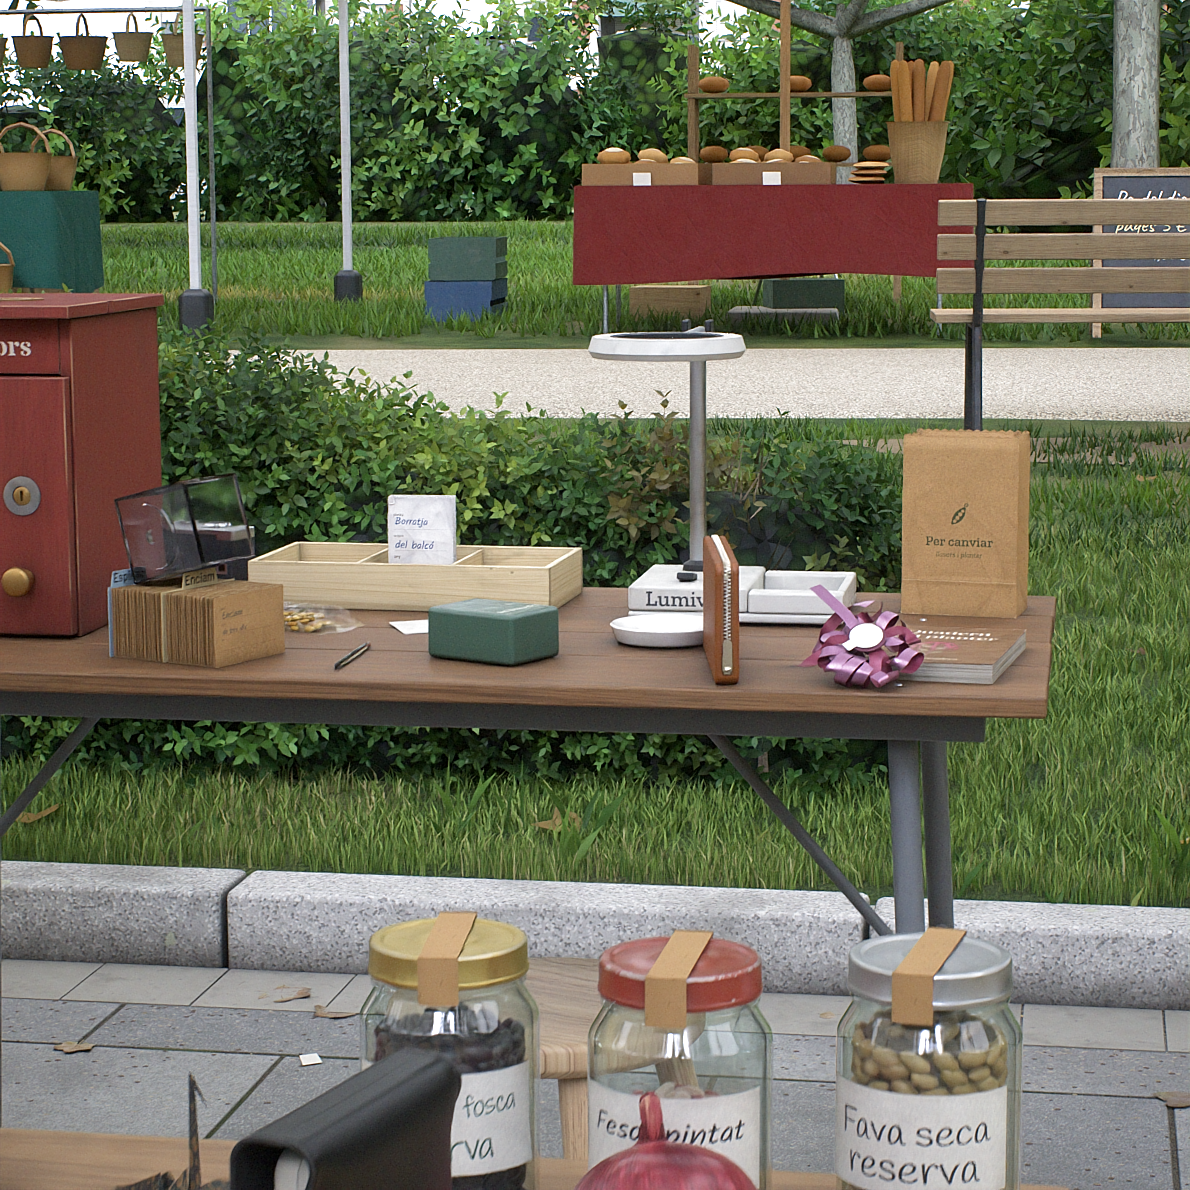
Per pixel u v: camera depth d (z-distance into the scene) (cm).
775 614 260.6
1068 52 2952.2
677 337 254.2
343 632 259.2
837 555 496.5
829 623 234.9
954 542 266.0
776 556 496.2
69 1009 412.9
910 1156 112.7
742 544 496.6
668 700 230.1
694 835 474.2
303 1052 391.8
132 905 434.4
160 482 278.4
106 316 262.2
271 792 502.7
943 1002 112.1
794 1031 399.5
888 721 232.2
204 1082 379.3
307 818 489.4
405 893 429.8
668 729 235.6
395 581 271.6
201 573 246.8
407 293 1740.6
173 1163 127.7
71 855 458.3
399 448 511.3
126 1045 395.5
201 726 520.1
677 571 271.8
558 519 498.0
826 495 493.8
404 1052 97.2
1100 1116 363.1
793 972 417.7
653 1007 111.7
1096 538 796.4
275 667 240.7
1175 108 2812.1
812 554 495.9
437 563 279.4
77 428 255.3
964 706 225.9
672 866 445.2
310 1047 394.0
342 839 472.1
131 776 517.7
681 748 507.8
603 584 499.5
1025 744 532.4
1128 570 727.4
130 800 496.2
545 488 501.1
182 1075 382.3
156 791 504.0
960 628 248.9
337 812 485.4
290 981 426.0
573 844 452.6
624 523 488.6
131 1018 408.3
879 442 1025.3
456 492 506.1
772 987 418.6
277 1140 88.3
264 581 274.4
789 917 416.8
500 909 424.2
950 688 228.8
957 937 117.3
